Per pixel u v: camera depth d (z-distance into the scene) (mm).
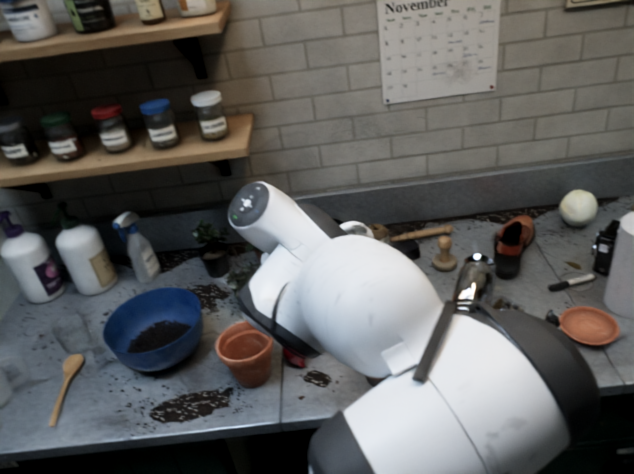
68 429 1235
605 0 1411
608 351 1235
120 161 1378
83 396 1312
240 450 1420
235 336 1285
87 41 1199
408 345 398
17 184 1389
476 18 1433
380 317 395
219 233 1602
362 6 1408
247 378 1236
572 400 359
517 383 360
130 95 1514
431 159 1665
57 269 1648
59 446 1199
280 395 1244
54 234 1735
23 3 1192
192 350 1335
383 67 1496
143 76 1486
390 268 412
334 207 1722
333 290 421
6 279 1828
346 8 1409
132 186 1674
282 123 1579
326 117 1574
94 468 1288
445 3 1409
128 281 1682
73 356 1418
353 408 393
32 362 1432
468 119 1596
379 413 371
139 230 1740
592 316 1310
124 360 1281
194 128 1506
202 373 1328
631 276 1247
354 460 354
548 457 367
